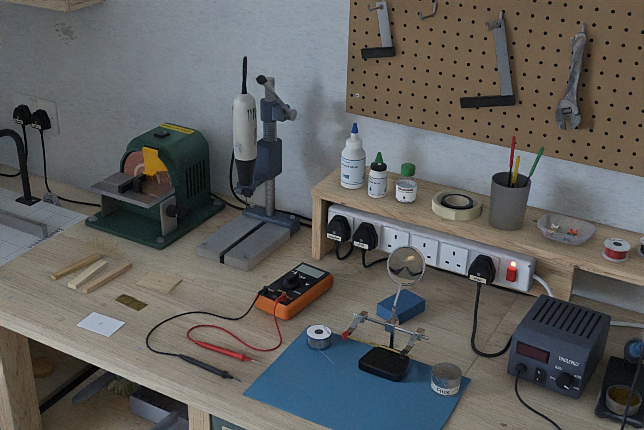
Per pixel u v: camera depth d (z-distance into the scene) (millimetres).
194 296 1572
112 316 1510
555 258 1429
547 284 1496
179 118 1930
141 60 1917
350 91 1651
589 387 1363
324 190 1619
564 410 1312
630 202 1485
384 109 1630
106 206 1814
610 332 1499
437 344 1456
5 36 2107
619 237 1479
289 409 1296
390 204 1573
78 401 1777
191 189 1814
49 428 1803
